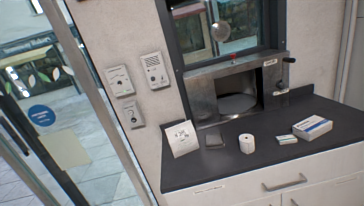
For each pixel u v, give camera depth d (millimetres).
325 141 593
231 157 642
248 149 630
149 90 854
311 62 870
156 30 747
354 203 726
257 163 583
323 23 797
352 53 820
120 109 880
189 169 641
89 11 695
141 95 860
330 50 853
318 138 614
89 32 726
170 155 749
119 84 794
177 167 668
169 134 702
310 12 772
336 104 776
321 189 664
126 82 793
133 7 704
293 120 750
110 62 783
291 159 584
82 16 700
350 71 853
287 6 754
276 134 694
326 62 877
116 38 745
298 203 686
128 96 856
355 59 814
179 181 600
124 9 704
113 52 767
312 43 830
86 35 730
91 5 688
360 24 750
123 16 714
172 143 690
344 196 697
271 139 675
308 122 653
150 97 869
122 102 866
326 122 627
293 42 820
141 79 828
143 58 756
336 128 637
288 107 858
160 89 857
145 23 732
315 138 618
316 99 859
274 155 596
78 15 698
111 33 736
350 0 742
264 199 656
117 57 778
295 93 916
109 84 790
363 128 602
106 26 723
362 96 827
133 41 757
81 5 685
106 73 769
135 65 799
